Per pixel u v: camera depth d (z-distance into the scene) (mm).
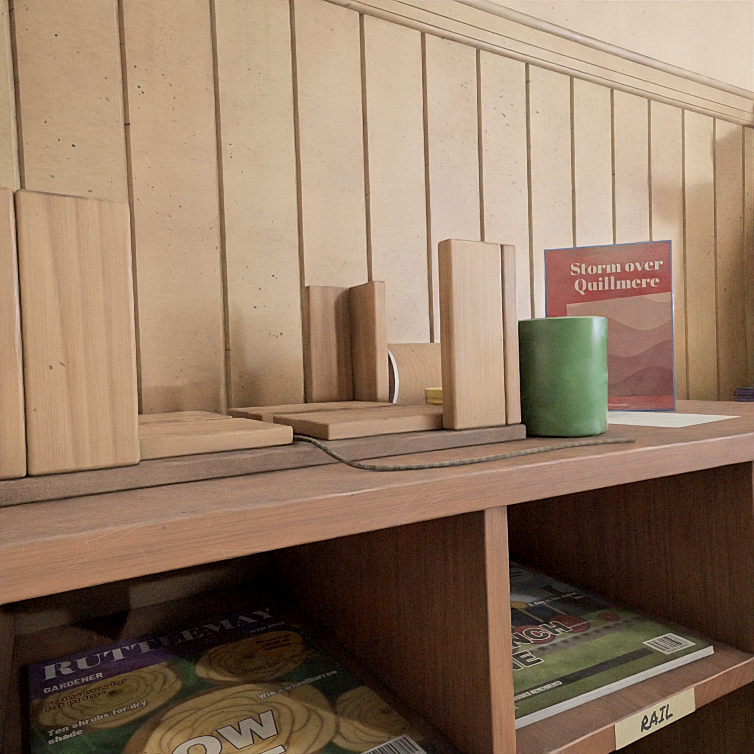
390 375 657
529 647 482
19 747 390
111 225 300
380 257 787
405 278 806
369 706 409
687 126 1118
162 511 253
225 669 467
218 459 325
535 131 927
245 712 407
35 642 540
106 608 594
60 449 288
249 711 408
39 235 284
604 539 598
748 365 1217
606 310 666
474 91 867
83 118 612
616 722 393
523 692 418
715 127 1162
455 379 415
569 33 950
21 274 281
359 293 625
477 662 348
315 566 556
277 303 714
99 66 620
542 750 365
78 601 582
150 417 487
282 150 719
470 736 357
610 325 666
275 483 306
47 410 285
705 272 1146
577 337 444
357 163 770
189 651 499
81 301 293
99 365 297
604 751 386
